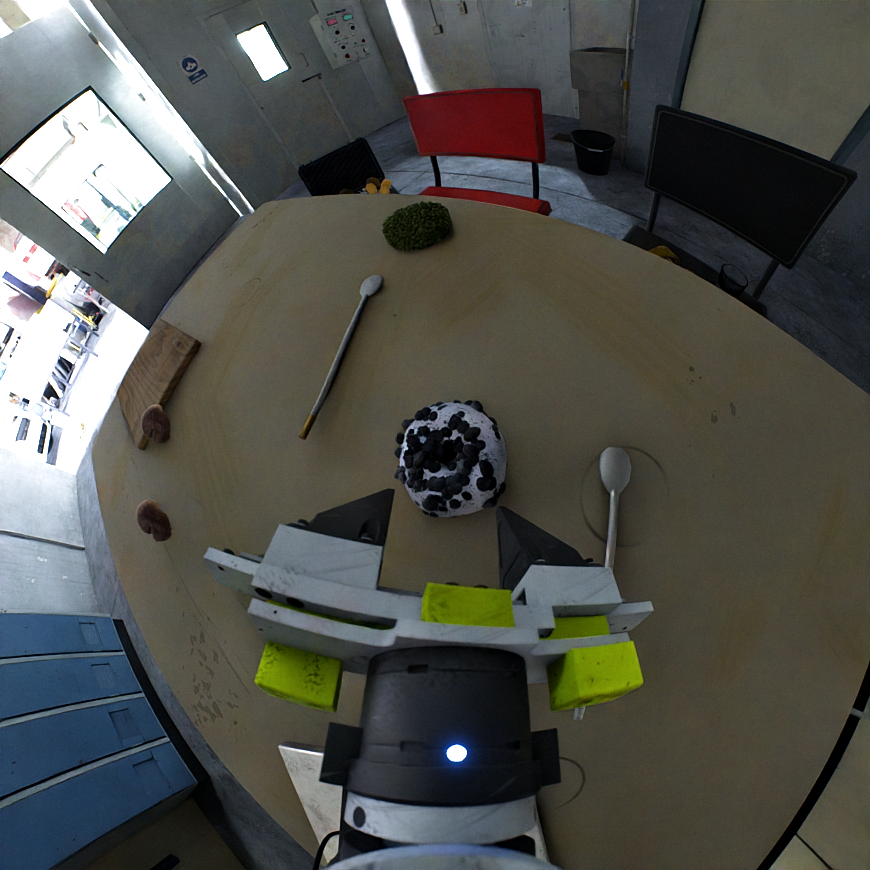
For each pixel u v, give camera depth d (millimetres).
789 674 93
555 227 302
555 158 1515
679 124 275
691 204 400
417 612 99
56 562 1276
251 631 242
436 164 760
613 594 112
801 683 85
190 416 368
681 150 318
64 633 769
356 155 1416
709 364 204
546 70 1416
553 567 123
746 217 311
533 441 234
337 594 99
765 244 312
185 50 805
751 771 74
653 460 200
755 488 160
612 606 110
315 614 99
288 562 106
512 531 156
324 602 95
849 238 499
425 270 325
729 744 92
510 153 591
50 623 731
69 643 755
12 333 4177
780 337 179
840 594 93
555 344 254
